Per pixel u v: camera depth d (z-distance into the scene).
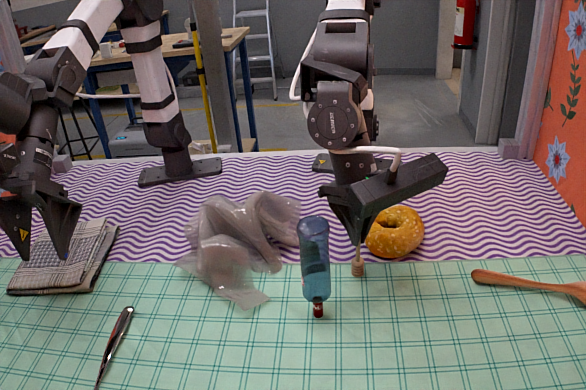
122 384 0.478
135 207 0.823
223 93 2.048
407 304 0.564
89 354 0.517
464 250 0.648
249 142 2.702
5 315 0.578
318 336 0.531
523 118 0.838
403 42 4.117
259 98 3.937
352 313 0.559
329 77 0.497
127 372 0.493
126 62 2.123
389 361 0.489
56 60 0.505
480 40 2.672
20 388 0.468
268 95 3.990
